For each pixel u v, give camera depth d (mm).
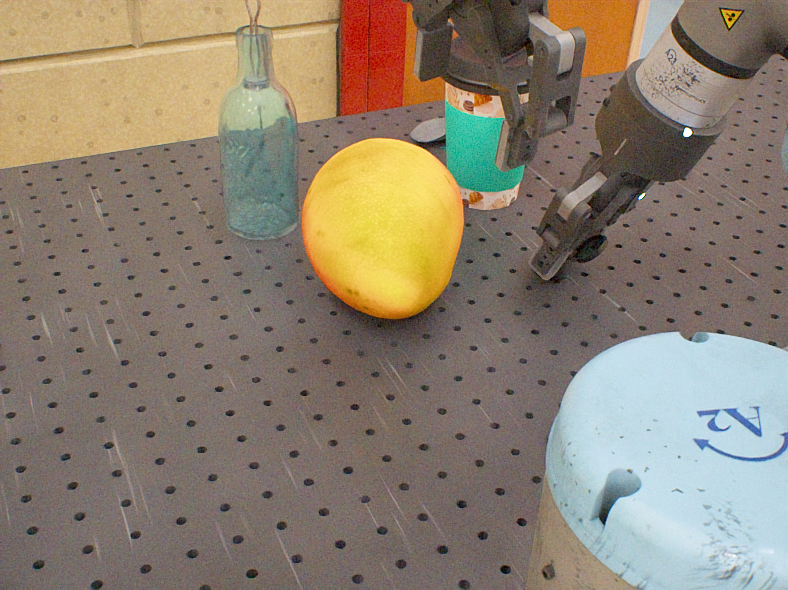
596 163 653
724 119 636
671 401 252
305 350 666
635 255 781
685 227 820
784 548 213
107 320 687
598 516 235
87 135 1004
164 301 707
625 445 237
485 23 512
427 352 668
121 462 573
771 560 212
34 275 729
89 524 534
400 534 535
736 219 834
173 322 687
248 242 778
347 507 550
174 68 1006
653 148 623
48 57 948
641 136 622
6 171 860
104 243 769
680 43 589
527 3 492
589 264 768
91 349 659
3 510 540
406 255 630
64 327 678
